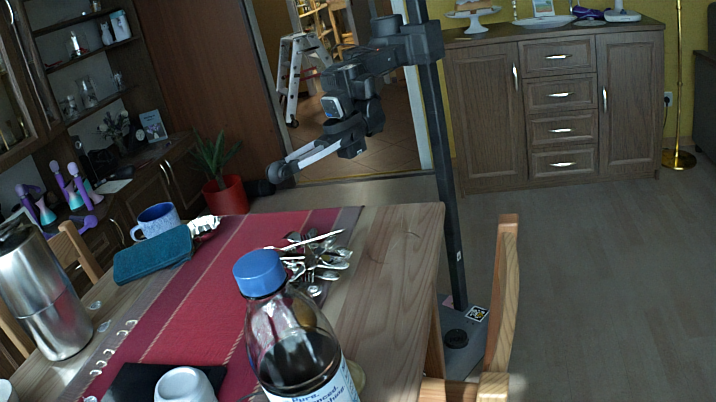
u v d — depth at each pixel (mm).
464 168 2338
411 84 2610
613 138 2084
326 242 820
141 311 815
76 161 2146
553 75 2024
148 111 2932
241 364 649
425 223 886
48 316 676
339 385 433
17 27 1823
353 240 888
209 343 703
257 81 2726
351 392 458
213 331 728
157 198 2523
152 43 2735
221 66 2724
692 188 1992
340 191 2835
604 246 1814
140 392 611
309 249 802
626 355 1307
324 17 7035
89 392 638
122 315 818
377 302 714
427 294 705
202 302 807
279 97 4465
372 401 547
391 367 590
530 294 1689
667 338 1303
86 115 2377
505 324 485
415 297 705
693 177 2072
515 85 2054
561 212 2114
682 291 1456
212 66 2735
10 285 632
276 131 2847
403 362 594
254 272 378
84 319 750
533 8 2233
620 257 1726
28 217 1923
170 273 917
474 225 2193
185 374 254
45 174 2229
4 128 2015
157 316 793
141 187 2395
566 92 2037
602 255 1769
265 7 4765
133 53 2746
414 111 2685
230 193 2710
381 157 3162
